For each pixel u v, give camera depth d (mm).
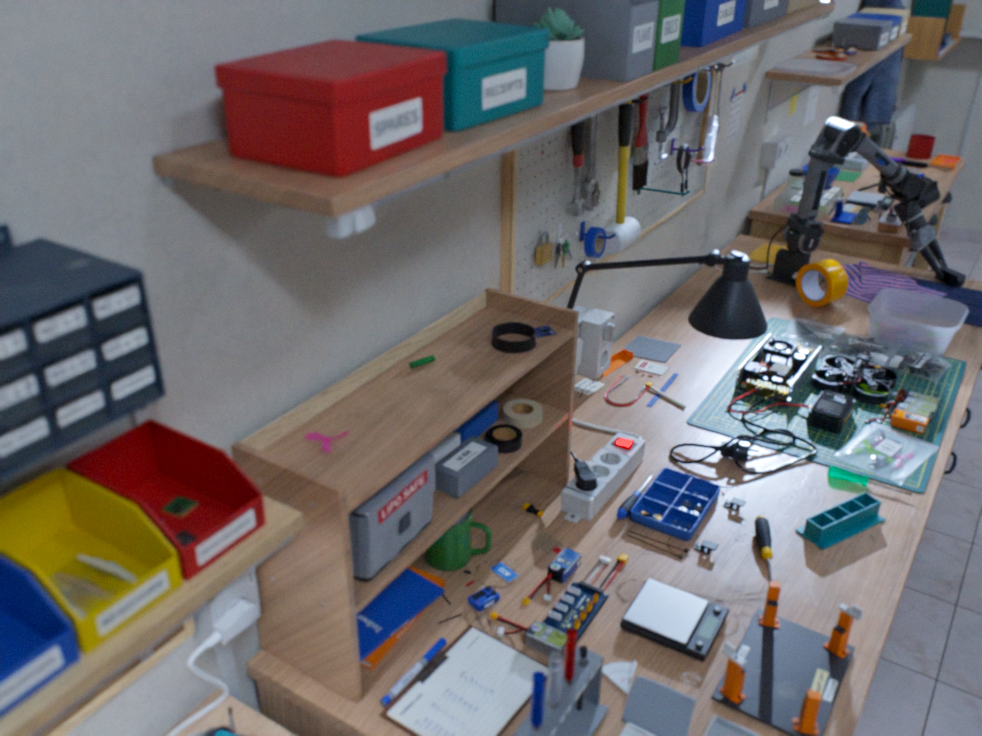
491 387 1330
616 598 1398
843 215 2784
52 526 919
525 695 1224
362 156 899
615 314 2181
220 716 1198
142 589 824
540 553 1489
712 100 2289
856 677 1266
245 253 1099
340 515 1068
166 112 952
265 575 1214
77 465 925
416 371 1372
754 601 1395
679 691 1239
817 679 1252
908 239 2642
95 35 863
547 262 1700
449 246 1479
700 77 2095
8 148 821
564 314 1501
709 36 1603
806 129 3279
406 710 1200
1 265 803
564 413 1574
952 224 4906
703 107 2099
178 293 1028
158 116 945
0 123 809
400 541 1234
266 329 1165
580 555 1453
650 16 1321
